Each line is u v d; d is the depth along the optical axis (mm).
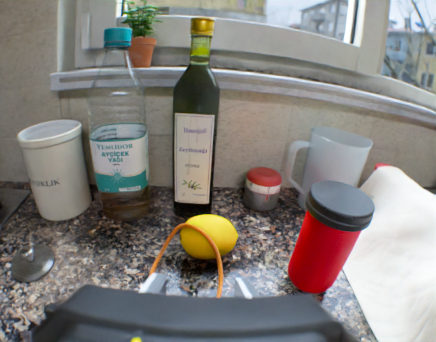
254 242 336
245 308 74
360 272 282
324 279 231
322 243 214
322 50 415
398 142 483
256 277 278
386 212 327
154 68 330
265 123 424
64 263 251
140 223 347
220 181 467
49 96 341
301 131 440
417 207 281
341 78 468
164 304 73
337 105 423
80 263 258
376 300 240
